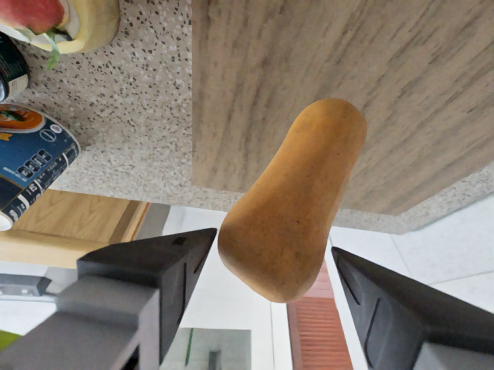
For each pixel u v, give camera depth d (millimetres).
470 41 152
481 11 138
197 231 96
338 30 148
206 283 1293
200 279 1302
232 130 222
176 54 164
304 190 89
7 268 1038
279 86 182
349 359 1288
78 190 324
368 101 191
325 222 90
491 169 264
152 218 1725
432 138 225
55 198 797
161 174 287
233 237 83
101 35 135
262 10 140
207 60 166
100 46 148
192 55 163
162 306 52
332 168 95
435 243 392
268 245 76
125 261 53
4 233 658
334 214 96
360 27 146
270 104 196
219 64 168
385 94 186
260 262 75
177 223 1531
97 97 195
